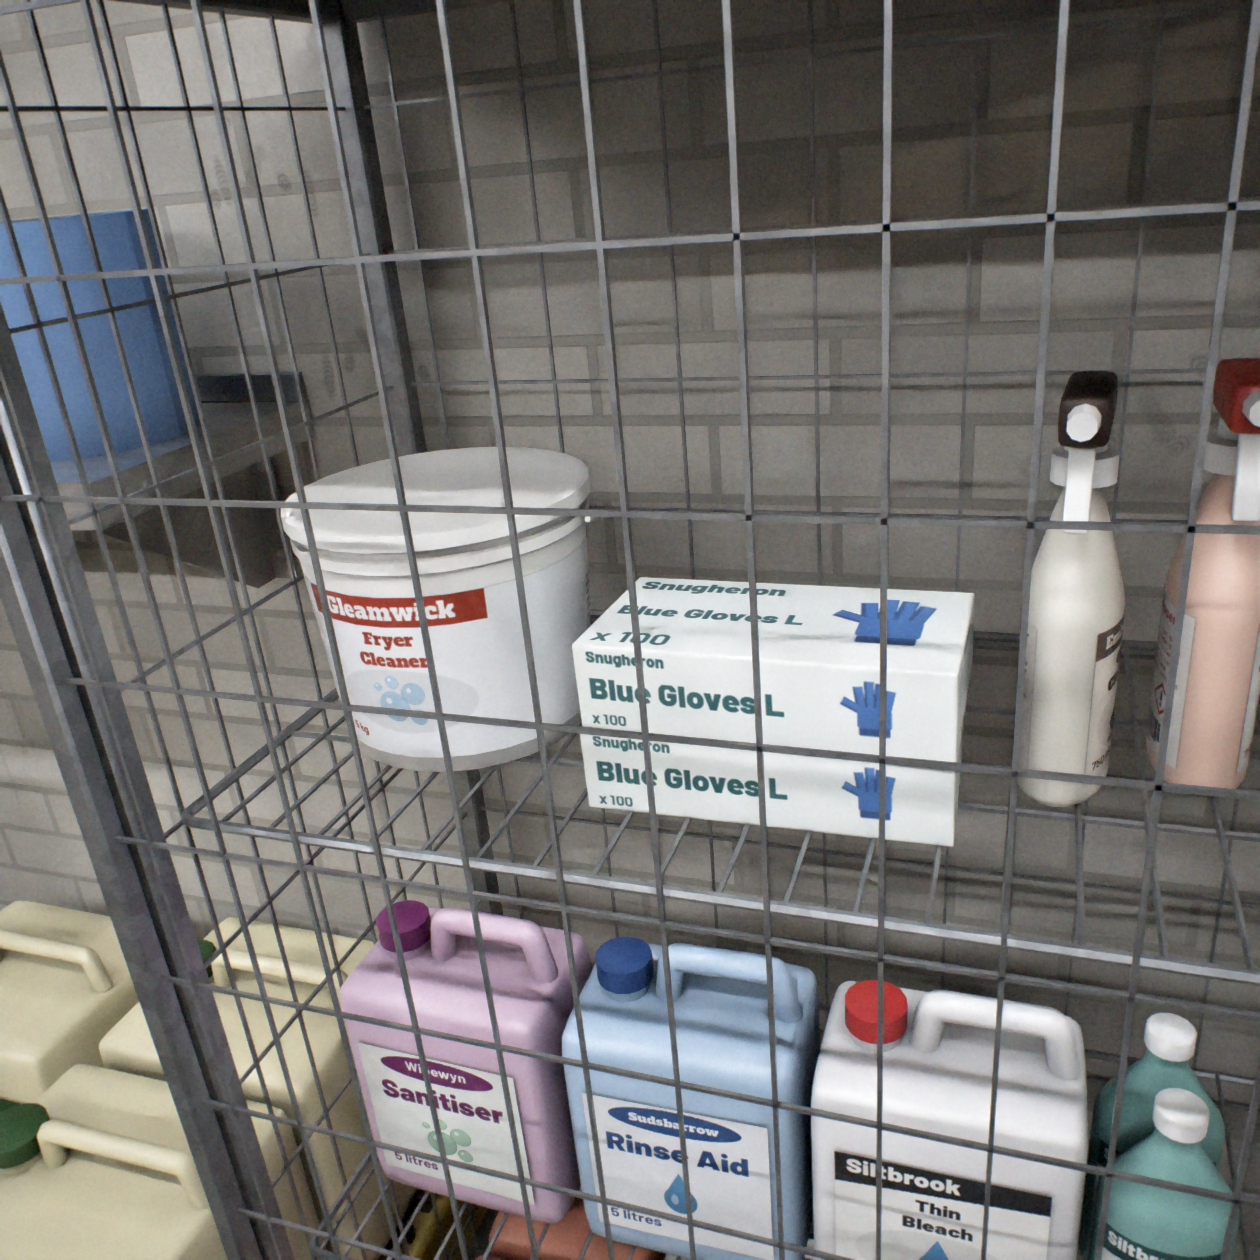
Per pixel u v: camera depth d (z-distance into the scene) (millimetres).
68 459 964
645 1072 839
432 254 493
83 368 585
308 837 747
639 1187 891
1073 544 645
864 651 662
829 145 879
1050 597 654
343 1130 1234
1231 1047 1095
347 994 927
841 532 1009
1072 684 661
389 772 1319
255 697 644
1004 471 939
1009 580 976
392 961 949
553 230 982
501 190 982
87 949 1326
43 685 688
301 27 981
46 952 1336
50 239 559
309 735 893
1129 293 852
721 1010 863
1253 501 614
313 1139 1193
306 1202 1182
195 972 820
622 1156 882
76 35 1057
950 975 1172
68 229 906
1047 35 802
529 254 998
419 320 1061
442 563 728
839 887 1172
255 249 1088
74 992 1334
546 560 771
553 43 916
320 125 1013
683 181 928
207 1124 847
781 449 995
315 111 1009
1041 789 697
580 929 1322
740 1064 816
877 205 886
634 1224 912
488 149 971
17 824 1606
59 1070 1268
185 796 1459
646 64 899
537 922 1341
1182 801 1007
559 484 809
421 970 935
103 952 1400
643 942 894
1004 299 883
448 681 771
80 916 1476
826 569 1029
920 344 919
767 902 581
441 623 750
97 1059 1318
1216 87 781
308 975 1253
